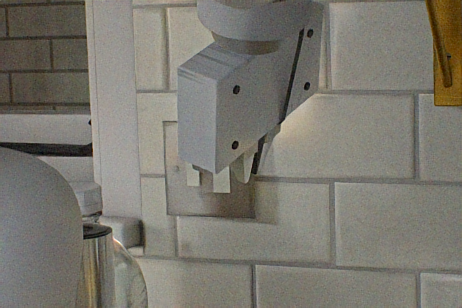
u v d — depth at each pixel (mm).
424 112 1045
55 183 633
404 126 1054
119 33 1147
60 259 631
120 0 1141
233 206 1111
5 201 608
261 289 1124
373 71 1056
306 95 898
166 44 1127
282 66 851
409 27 1039
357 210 1079
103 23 1151
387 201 1068
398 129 1056
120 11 1143
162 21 1123
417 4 1034
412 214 1061
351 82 1065
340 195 1083
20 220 609
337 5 1060
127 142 1159
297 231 1104
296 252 1107
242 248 1126
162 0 1120
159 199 1149
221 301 1141
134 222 1153
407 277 1072
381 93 1058
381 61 1052
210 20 802
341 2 1060
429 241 1059
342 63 1065
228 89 799
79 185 955
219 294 1140
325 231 1094
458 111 1034
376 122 1062
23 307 617
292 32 802
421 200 1057
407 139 1054
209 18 803
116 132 1162
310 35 866
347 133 1073
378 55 1053
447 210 1049
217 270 1138
